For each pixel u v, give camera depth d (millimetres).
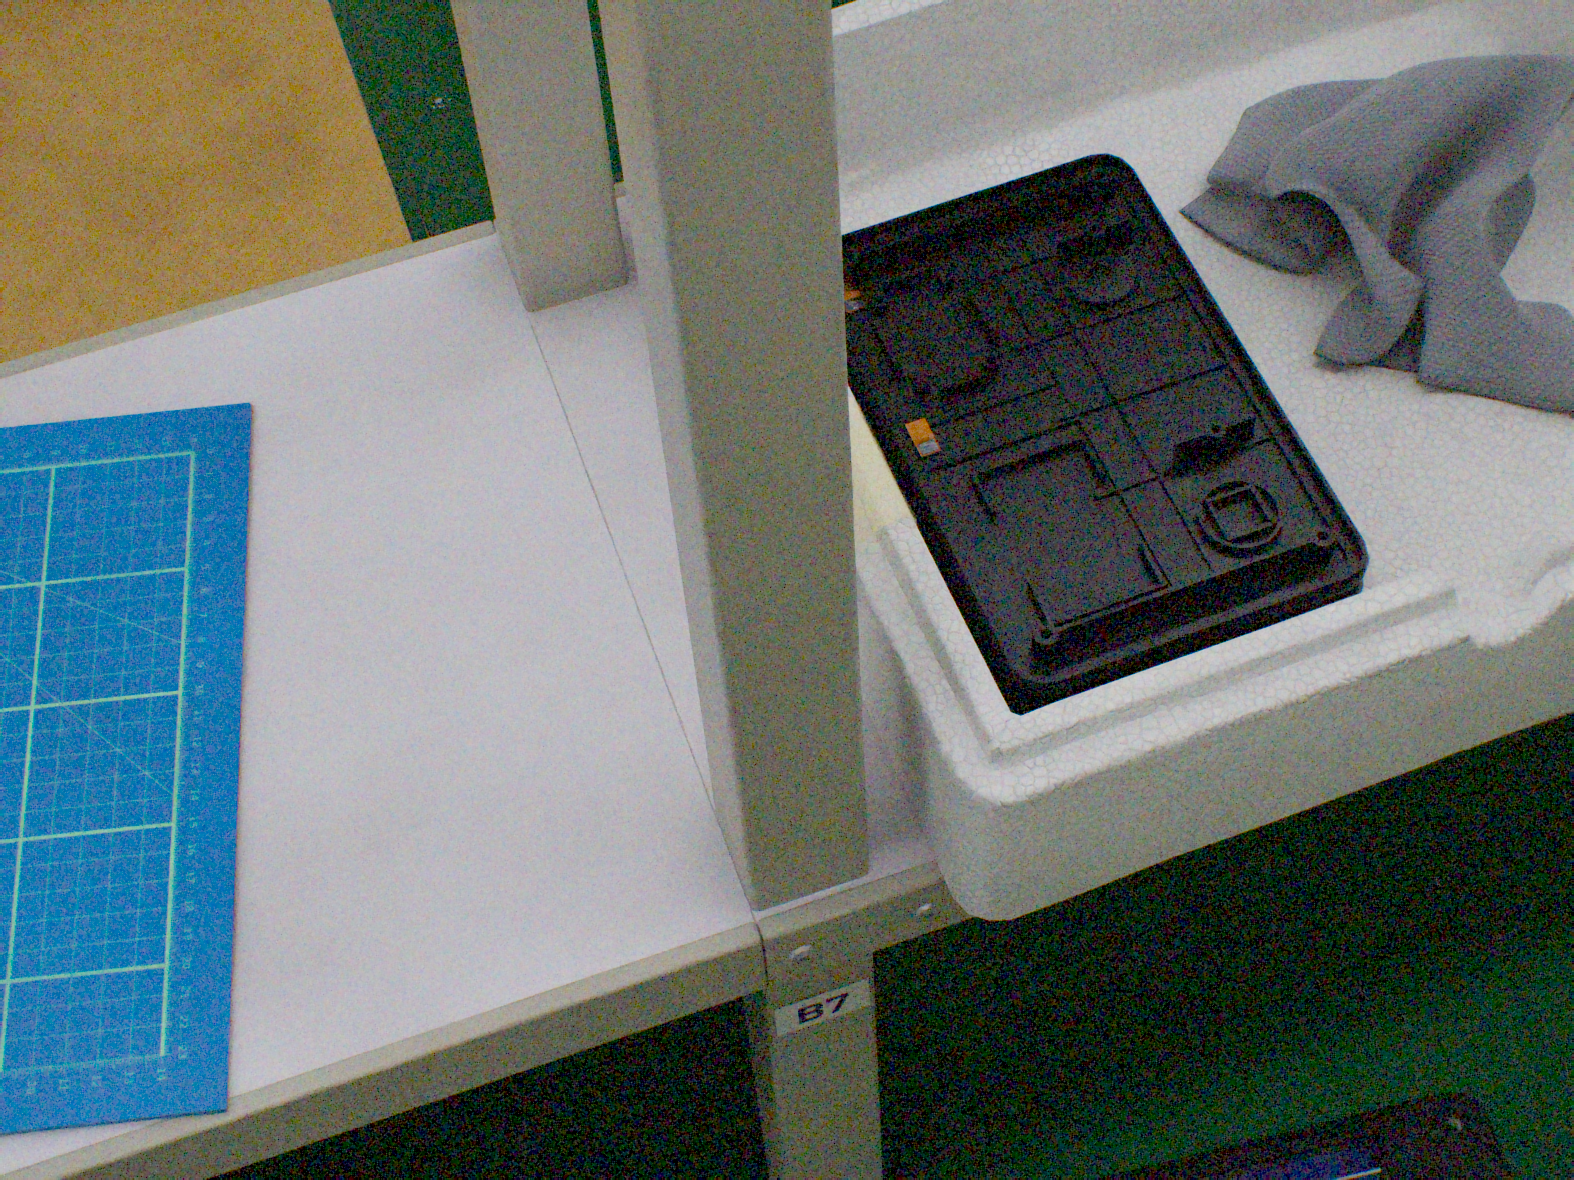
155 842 828
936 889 812
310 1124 795
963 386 828
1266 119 931
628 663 860
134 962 804
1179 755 746
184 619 876
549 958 800
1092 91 963
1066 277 852
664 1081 1154
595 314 945
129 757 846
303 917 813
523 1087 1156
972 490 810
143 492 907
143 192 1135
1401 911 1181
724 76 509
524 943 804
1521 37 952
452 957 802
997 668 783
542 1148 1139
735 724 710
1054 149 949
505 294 953
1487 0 968
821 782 752
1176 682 740
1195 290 847
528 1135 1143
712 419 596
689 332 569
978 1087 1144
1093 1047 1152
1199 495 804
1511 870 1189
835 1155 993
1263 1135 1124
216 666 864
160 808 835
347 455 915
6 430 926
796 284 568
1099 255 856
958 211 872
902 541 775
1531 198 918
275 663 867
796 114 525
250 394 933
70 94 1171
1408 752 804
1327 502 797
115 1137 775
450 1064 795
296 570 888
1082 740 740
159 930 810
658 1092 1151
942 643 754
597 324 942
